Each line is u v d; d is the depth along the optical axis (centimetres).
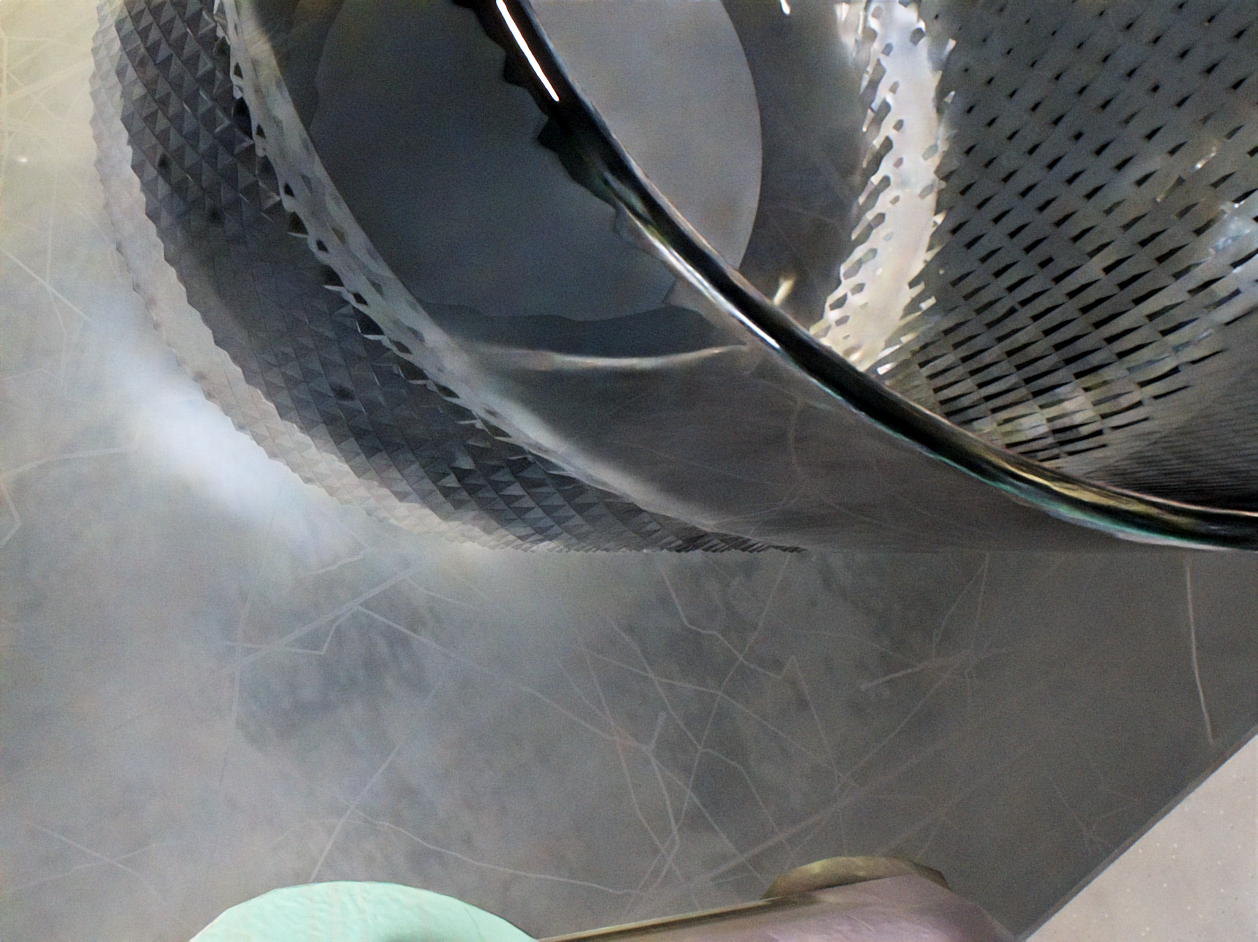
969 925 9.2
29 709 22.0
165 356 22.6
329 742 22.5
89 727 22.1
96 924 21.9
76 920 21.8
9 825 21.8
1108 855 23.9
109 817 22.0
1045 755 23.8
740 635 23.4
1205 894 120.2
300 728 22.4
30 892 21.8
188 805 22.2
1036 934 118.2
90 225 22.7
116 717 22.1
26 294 22.5
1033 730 23.9
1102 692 24.0
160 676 22.3
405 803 22.5
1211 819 120.8
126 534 22.4
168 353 22.6
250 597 22.5
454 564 22.9
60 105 22.7
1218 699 24.3
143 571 22.3
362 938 8.9
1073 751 23.9
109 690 22.1
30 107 22.7
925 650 23.7
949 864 23.5
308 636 22.6
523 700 22.9
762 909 9.3
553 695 23.0
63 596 22.2
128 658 22.2
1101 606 24.2
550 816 22.8
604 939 9.1
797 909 9.3
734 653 23.4
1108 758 24.0
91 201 22.7
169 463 22.5
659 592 23.3
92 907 21.9
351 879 22.4
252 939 8.8
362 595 22.7
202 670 22.3
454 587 22.9
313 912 8.9
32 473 22.3
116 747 22.1
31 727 22.0
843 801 23.4
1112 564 24.2
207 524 22.5
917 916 9.2
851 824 23.4
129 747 22.1
